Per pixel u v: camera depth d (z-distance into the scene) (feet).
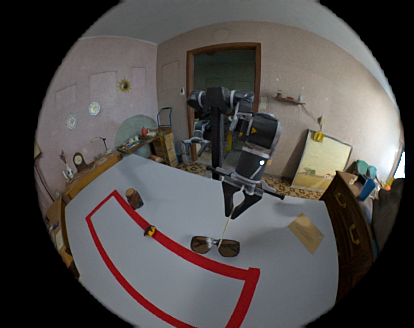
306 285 0.275
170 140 5.560
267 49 2.622
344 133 2.826
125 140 4.263
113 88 2.612
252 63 7.569
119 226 0.803
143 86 4.251
